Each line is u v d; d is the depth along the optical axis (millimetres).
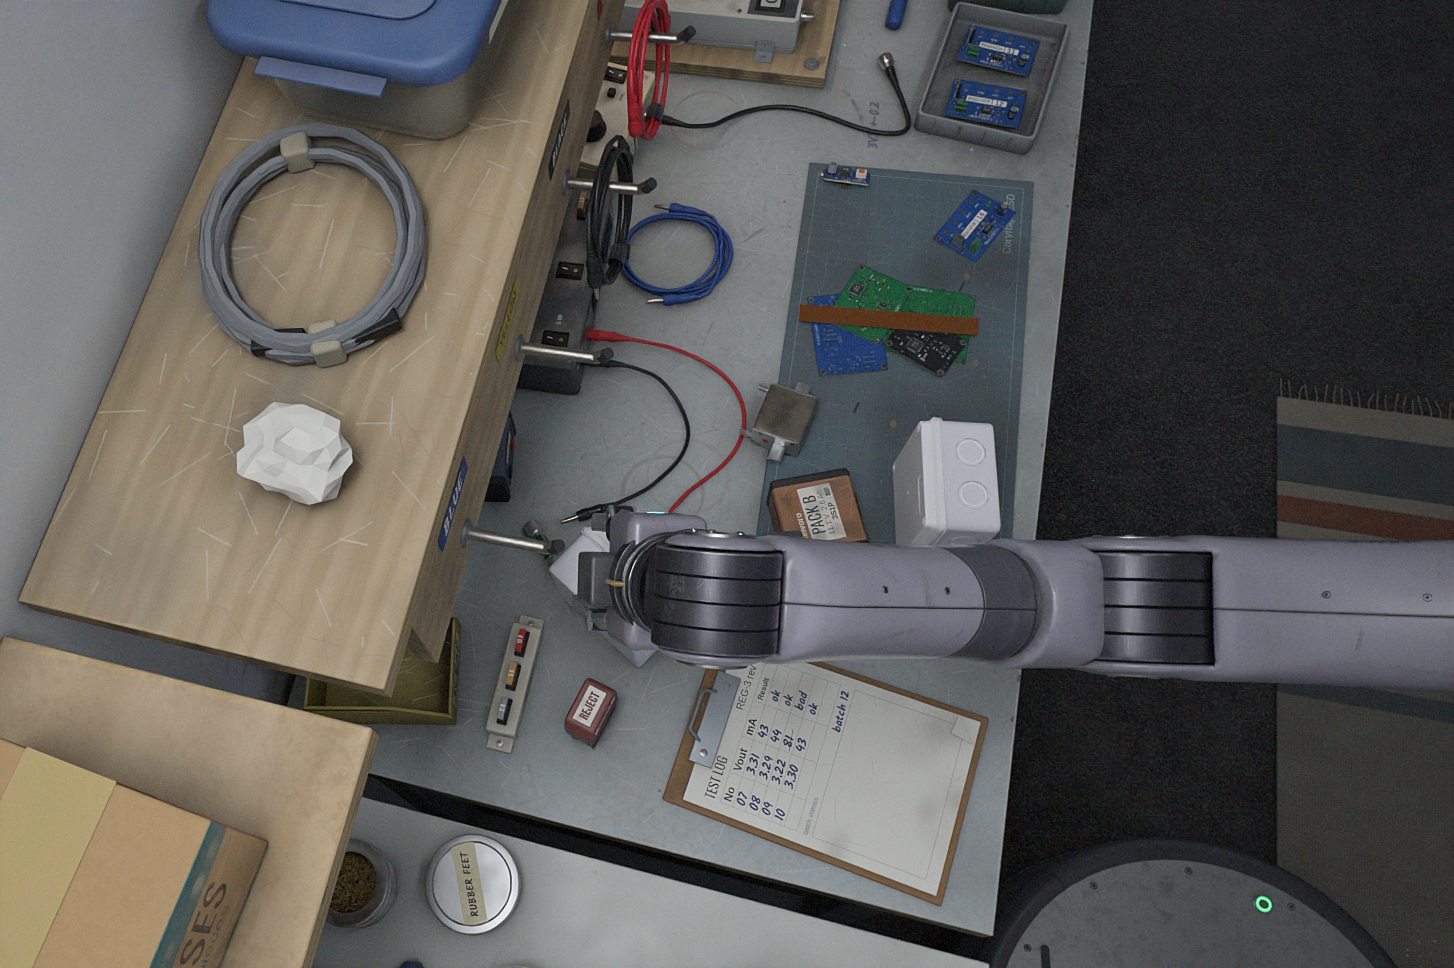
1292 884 1440
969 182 1161
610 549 771
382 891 944
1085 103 2204
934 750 960
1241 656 702
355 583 640
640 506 1082
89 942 502
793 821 954
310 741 610
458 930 938
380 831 1002
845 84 1229
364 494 660
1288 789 1709
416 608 647
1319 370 1945
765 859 951
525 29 773
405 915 973
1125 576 723
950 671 987
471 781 1007
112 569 664
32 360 638
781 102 1232
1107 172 2141
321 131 739
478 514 775
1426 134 2081
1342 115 2119
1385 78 2135
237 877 560
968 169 1170
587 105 865
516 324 777
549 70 757
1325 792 1700
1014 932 1460
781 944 925
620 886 958
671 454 1097
